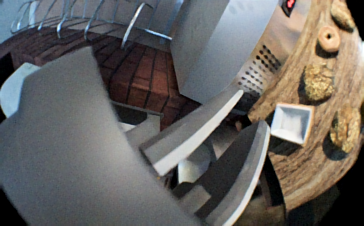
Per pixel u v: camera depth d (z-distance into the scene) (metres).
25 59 0.156
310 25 0.119
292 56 0.214
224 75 0.217
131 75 0.329
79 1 0.347
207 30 0.200
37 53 0.190
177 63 0.343
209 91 0.244
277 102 0.259
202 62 0.213
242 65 0.197
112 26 0.499
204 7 0.242
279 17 0.125
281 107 0.214
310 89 0.138
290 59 0.222
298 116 0.168
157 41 0.590
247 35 0.163
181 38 0.382
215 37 0.181
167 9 0.480
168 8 0.477
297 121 0.168
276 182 0.178
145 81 0.332
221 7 0.161
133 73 0.352
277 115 0.221
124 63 0.363
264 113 0.299
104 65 0.312
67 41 0.323
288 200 0.090
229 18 0.156
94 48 0.362
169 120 0.402
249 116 0.358
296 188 0.092
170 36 0.578
